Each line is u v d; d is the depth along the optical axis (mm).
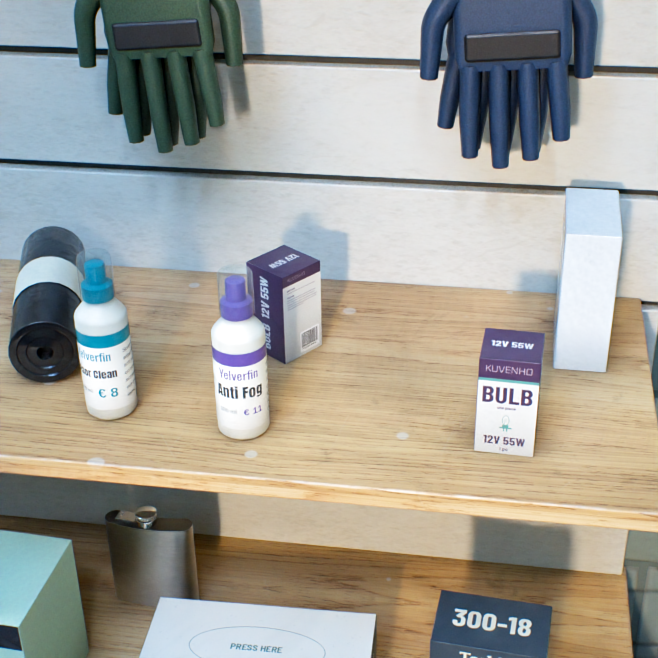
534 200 1110
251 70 1091
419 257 1159
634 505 872
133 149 1151
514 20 927
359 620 1171
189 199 1168
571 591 1296
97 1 976
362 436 952
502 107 964
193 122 1018
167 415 982
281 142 1122
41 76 1128
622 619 1259
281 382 1022
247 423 939
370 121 1097
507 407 906
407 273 1170
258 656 1132
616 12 1011
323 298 1150
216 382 932
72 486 1383
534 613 1058
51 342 1007
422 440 946
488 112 1074
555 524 1296
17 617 1065
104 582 1321
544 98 974
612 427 957
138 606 1287
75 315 940
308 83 1088
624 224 1107
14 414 987
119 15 977
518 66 946
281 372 1036
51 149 1165
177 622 1173
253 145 1128
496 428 917
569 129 971
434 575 1322
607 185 1091
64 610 1155
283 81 1091
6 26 1108
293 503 1341
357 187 1132
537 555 1322
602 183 1090
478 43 939
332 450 936
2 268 1217
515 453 925
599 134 1068
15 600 1083
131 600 1291
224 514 1366
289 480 905
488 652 1023
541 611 1060
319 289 1044
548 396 997
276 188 1147
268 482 908
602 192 1037
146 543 1241
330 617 1176
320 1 1048
